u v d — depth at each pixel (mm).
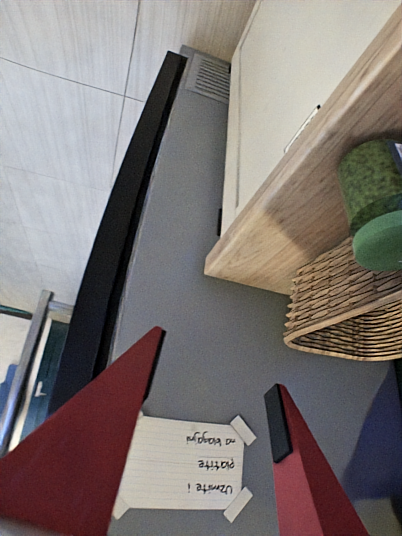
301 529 69
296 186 260
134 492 311
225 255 380
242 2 734
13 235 2014
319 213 289
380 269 206
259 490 359
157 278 447
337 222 298
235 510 336
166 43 850
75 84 991
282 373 449
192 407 381
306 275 365
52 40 854
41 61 915
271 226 317
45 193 1574
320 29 296
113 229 458
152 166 559
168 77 704
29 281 2786
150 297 430
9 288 3042
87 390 67
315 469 82
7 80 982
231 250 368
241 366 431
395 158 178
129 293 422
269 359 452
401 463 449
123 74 952
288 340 349
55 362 3734
